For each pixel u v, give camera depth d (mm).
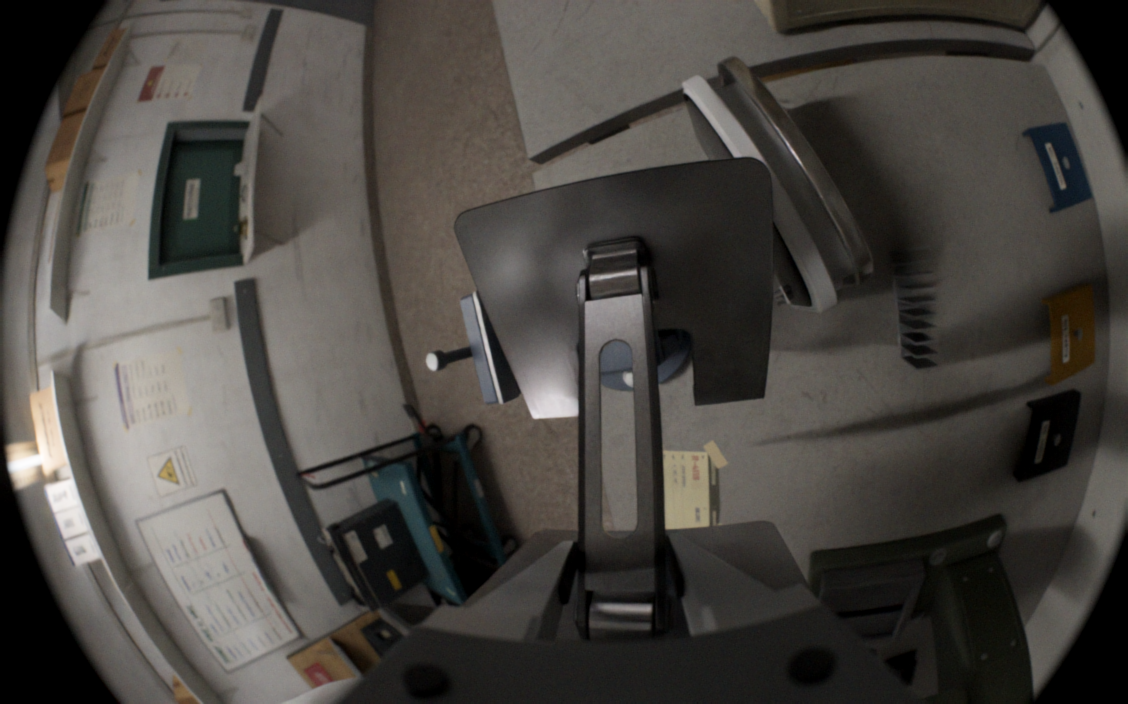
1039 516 115
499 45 1401
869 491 257
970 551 164
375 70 1985
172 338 954
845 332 258
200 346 1090
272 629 993
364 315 1945
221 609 803
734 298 164
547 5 334
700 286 163
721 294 164
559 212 153
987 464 177
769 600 51
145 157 697
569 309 181
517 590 74
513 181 1496
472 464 1742
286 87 1438
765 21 225
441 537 1890
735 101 186
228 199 1286
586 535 105
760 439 313
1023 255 136
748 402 314
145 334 816
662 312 174
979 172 151
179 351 984
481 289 182
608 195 145
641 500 105
